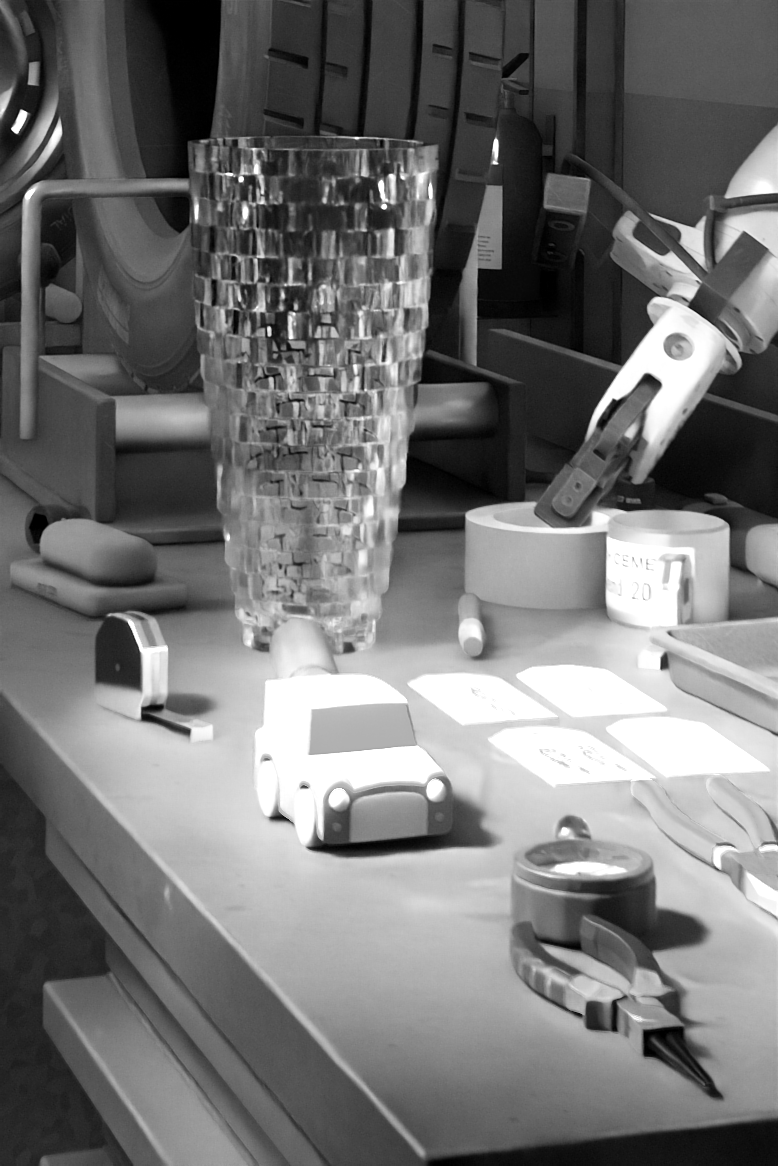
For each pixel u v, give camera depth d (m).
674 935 1.307
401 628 1.894
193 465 2.429
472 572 1.991
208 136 2.638
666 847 1.435
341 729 1.447
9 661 1.798
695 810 1.498
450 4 2.082
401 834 1.420
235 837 1.442
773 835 1.414
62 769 1.586
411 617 1.926
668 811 1.448
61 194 2.314
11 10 3.936
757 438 2.264
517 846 1.432
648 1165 1.097
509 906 1.342
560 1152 1.086
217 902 1.343
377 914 1.329
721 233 2.097
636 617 1.900
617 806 1.502
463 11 2.089
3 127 3.931
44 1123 2.787
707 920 1.328
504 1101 1.118
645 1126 1.098
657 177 5.688
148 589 1.925
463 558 2.120
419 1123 1.096
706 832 1.415
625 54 5.829
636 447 2.083
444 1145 1.077
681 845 1.426
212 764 1.571
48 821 1.663
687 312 2.070
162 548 2.146
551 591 1.956
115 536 1.947
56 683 1.744
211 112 2.647
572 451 2.598
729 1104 1.119
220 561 2.101
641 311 5.757
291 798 1.446
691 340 2.060
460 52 2.093
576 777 1.549
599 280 5.869
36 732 1.644
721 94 5.429
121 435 2.195
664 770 1.566
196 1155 1.435
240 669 1.781
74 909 2.791
